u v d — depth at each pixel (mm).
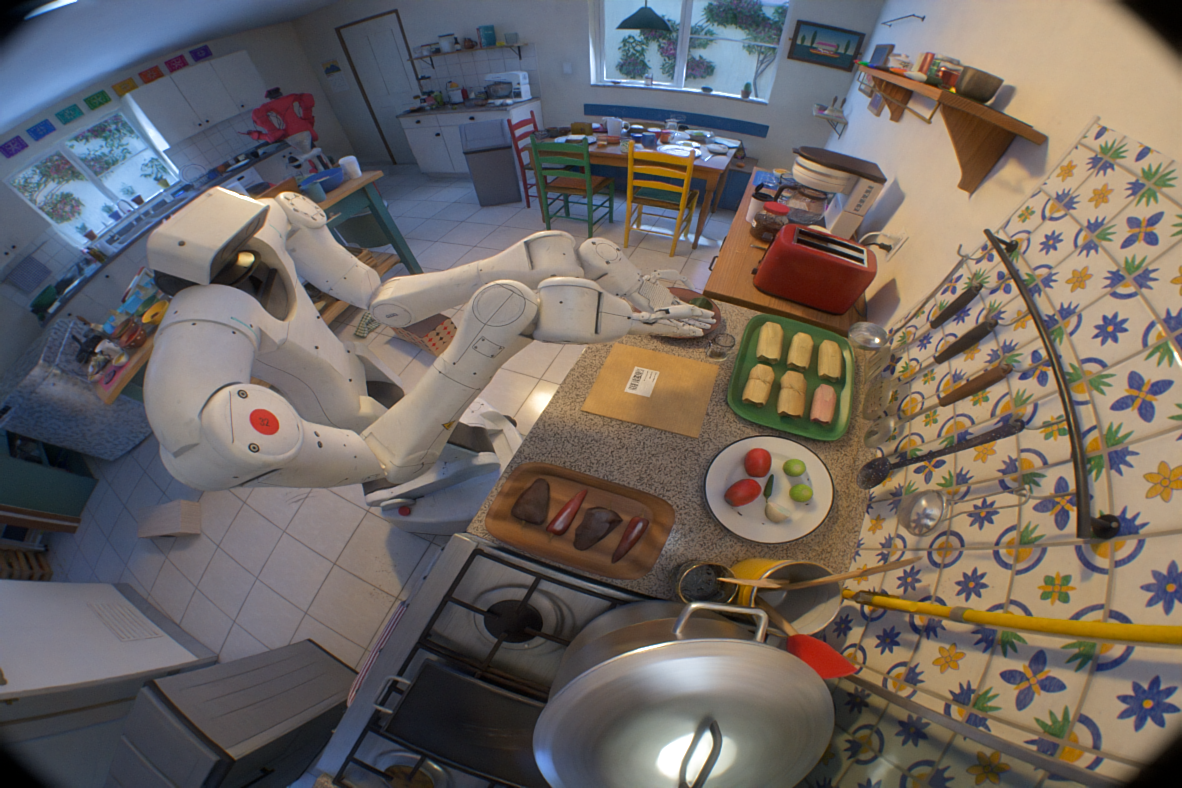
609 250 552
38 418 938
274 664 821
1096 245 188
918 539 370
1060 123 185
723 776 165
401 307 586
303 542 1358
